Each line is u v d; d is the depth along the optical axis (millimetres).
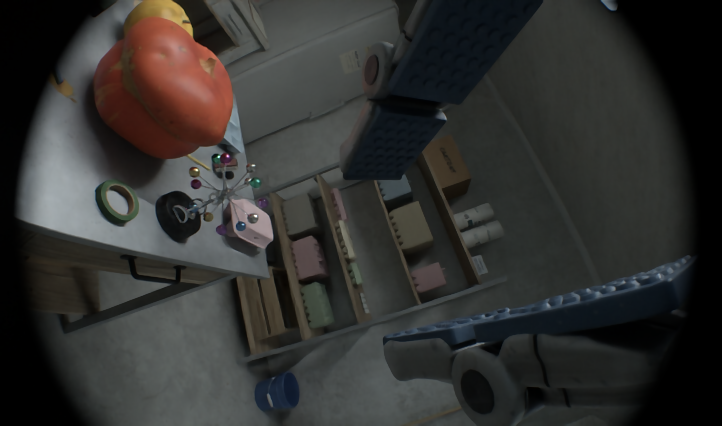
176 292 878
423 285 1872
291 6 2219
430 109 91
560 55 1486
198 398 1492
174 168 632
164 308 1515
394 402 2002
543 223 2085
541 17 1490
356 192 2484
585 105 1459
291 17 2179
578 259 1966
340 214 2268
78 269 947
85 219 386
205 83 467
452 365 59
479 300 2054
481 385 51
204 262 626
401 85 74
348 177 107
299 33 2105
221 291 2051
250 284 2082
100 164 440
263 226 810
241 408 1779
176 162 645
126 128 441
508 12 59
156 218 532
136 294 1373
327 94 2538
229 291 2141
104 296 1199
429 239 1903
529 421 1775
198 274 769
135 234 471
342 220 2071
